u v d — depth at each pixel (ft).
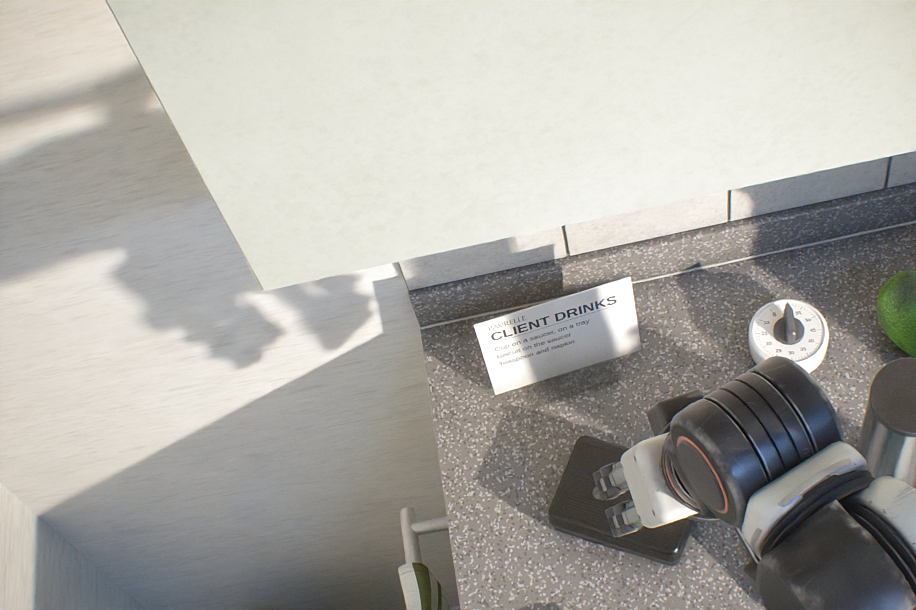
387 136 1.501
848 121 1.591
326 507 4.896
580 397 3.566
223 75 1.375
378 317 3.812
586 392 3.571
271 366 3.964
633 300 3.428
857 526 1.839
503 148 1.549
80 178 3.090
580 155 1.580
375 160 1.535
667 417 2.466
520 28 1.379
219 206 1.566
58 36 2.684
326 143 1.496
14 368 3.771
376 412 4.306
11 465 4.284
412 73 1.416
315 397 4.164
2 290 3.430
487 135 1.524
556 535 3.347
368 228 1.648
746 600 3.146
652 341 3.622
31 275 3.393
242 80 1.386
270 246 1.651
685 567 3.228
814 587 1.791
